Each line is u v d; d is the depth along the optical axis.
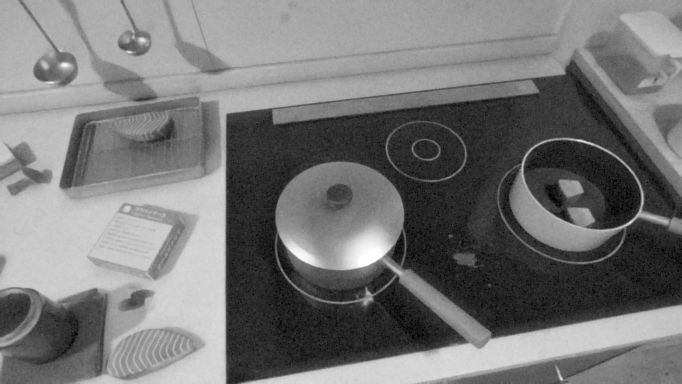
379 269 0.585
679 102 0.840
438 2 0.794
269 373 0.534
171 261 0.633
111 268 0.619
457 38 0.871
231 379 0.529
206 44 0.785
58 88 0.803
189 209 0.690
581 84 0.956
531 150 0.662
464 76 0.889
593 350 0.562
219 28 0.762
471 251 0.636
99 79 0.807
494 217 0.673
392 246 0.558
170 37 0.760
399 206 0.579
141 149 0.767
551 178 0.715
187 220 0.677
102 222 0.675
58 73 0.724
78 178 0.727
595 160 0.680
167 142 0.777
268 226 0.664
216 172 0.736
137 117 0.763
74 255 0.639
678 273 0.614
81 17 0.703
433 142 0.770
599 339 0.563
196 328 0.573
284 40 0.806
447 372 0.539
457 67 0.907
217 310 0.588
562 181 0.674
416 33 0.844
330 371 0.540
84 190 0.685
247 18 0.756
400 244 0.645
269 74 0.851
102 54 0.765
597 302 0.588
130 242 0.619
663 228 0.660
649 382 1.312
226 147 0.764
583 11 0.872
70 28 0.715
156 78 0.819
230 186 0.711
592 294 0.596
